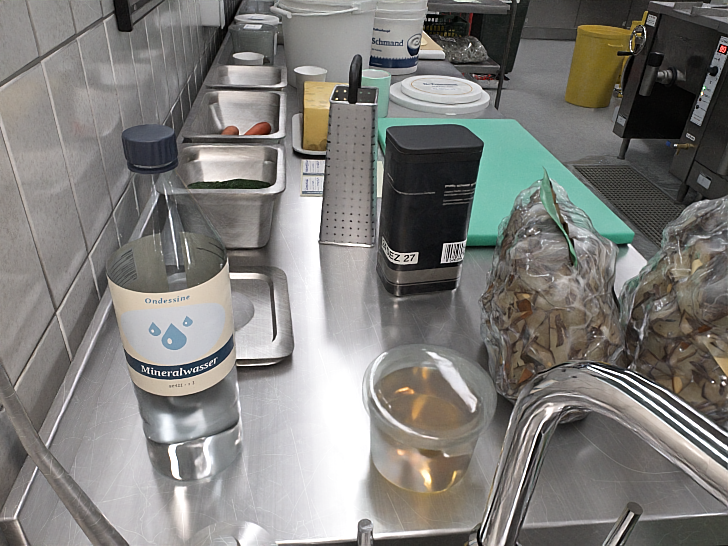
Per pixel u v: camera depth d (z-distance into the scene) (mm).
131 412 535
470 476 493
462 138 641
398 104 1411
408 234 664
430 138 635
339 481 482
